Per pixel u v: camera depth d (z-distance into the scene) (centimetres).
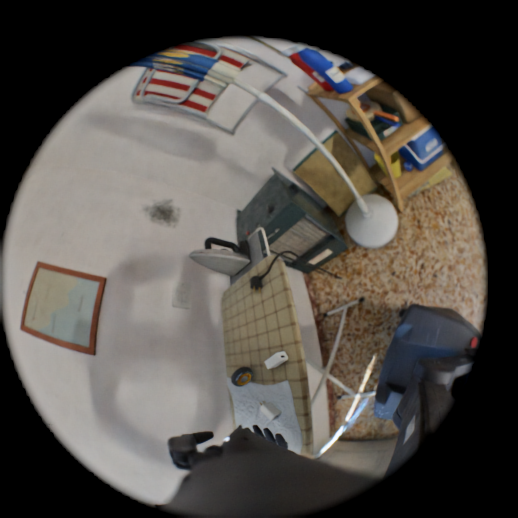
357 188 88.6
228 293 65.1
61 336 28.4
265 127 63.0
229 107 50.5
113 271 51.9
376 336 77.0
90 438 16.7
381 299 79.3
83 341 34.0
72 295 36.6
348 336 94.4
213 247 88.7
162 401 42.2
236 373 40.1
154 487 16.0
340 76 14.1
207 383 55.0
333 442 66.5
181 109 44.6
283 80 34.2
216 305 74.0
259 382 40.7
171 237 75.5
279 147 75.0
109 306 46.2
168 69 13.8
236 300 59.1
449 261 37.7
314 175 88.8
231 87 39.1
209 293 74.7
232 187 100.7
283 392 33.0
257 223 83.6
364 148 65.2
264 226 78.3
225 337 61.1
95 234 51.0
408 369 37.9
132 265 58.1
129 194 69.5
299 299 113.7
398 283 70.3
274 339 40.0
